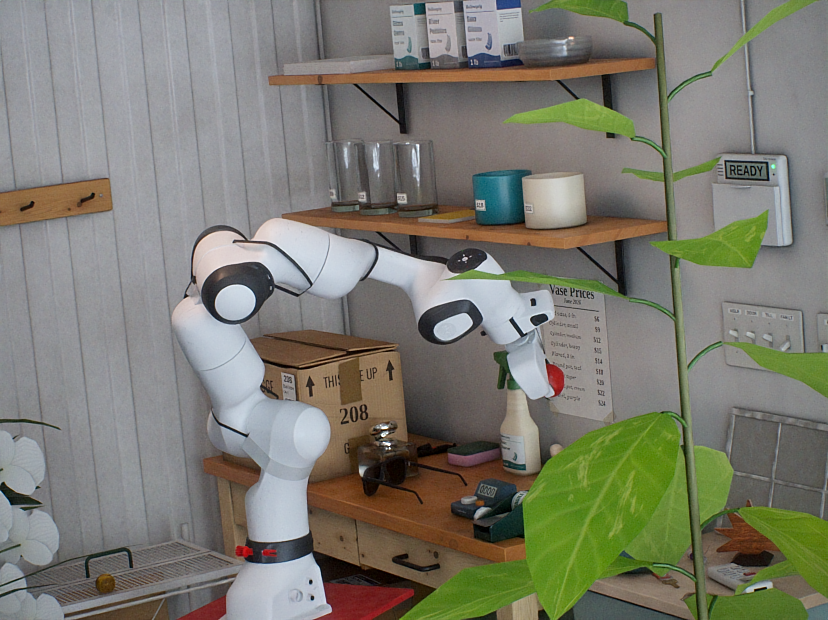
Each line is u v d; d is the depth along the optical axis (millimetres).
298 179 4996
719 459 1061
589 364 4313
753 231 894
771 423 3863
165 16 4781
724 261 882
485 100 4479
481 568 1041
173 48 4797
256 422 3861
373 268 3871
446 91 4596
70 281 4710
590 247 4253
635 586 3674
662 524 1102
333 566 4753
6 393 4656
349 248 3757
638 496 932
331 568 4738
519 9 4115
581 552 923
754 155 3776
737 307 3897
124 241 4777
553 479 955
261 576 3867
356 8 4849
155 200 4803
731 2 3792
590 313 4284
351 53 4897
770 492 3845
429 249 4747
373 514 4217
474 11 4136
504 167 4459
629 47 4054
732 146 3851
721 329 3954
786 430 3828
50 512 4725
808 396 3781
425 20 4323
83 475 4760
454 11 4197
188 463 4902
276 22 4935
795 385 3806
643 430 976
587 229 3994
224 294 3647
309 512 4490
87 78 4694
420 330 3842
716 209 3859
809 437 3777
